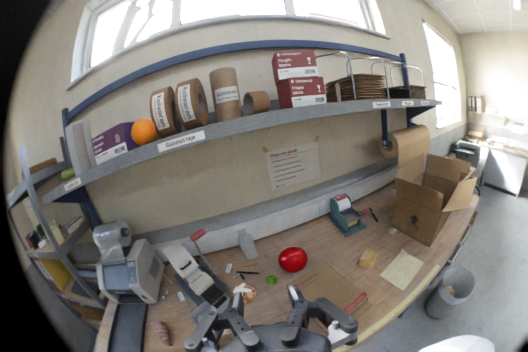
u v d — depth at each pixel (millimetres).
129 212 577
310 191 963
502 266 500
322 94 595
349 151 1007
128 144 357
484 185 1751
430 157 771
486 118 1739
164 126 383
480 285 551
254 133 769
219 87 496
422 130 925
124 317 235
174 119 424
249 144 772
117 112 466
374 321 333
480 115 1864
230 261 703
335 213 884
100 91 361
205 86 630
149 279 432
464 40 1536
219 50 573
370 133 1046
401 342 541
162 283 513
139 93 502
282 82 569
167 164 636
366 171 1109
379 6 848
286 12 762
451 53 1577
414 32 1056
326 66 821
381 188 1140
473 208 602
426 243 549
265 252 753
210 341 67
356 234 769
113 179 512
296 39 723
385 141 850
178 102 375
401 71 1060
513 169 1074
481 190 1687
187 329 320
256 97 478
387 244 648
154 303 387
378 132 1075
